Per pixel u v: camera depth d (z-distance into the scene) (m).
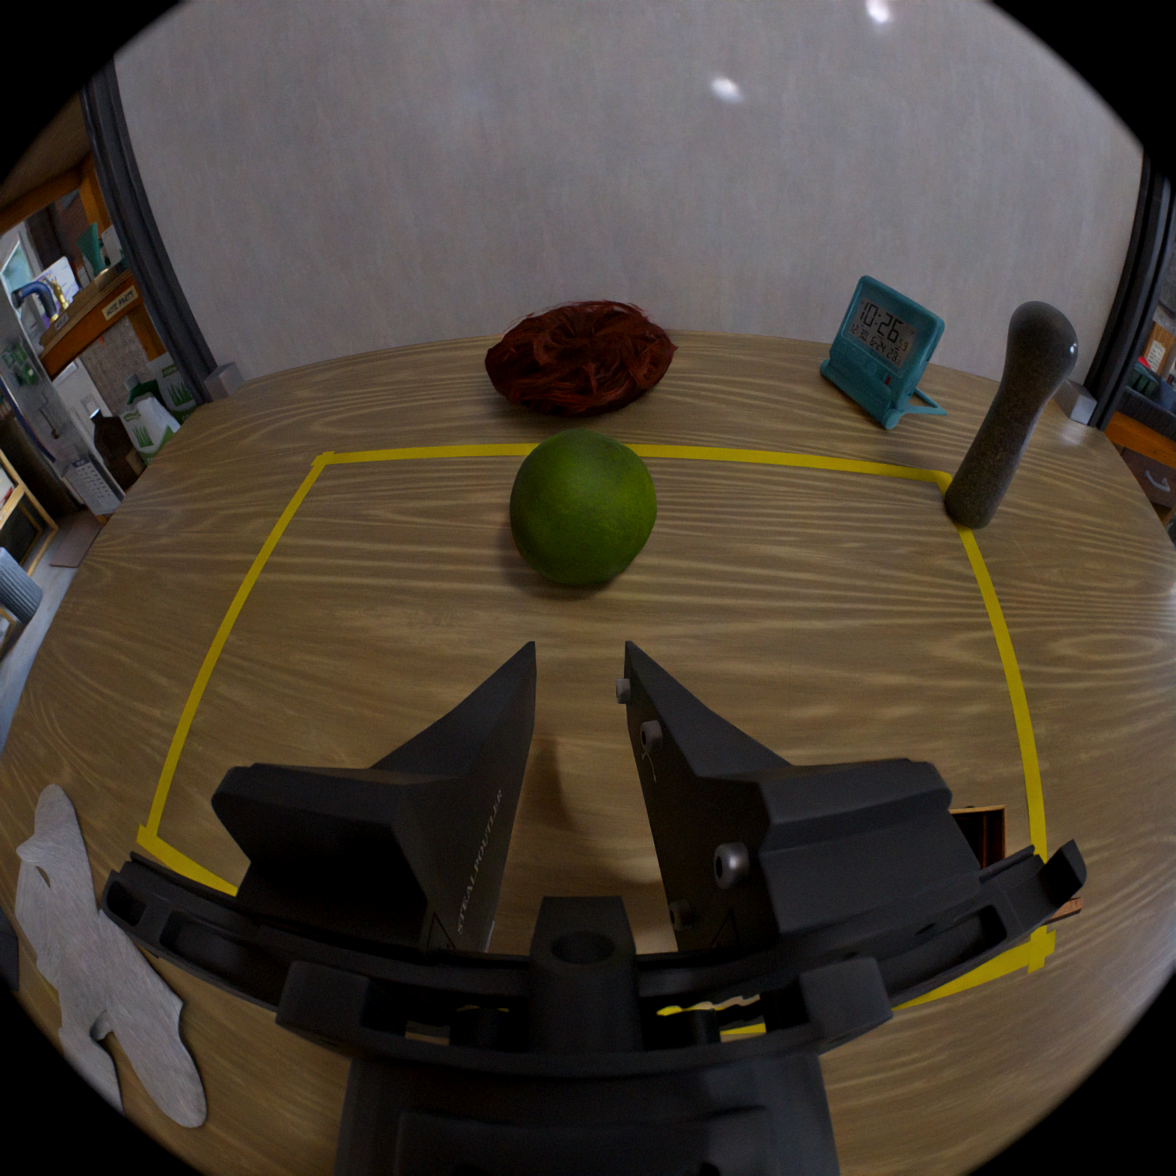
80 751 0.206
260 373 0.505
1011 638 0.204
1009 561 0.235
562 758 0.203
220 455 0.400
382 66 0.212
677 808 0.079
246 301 0.415
